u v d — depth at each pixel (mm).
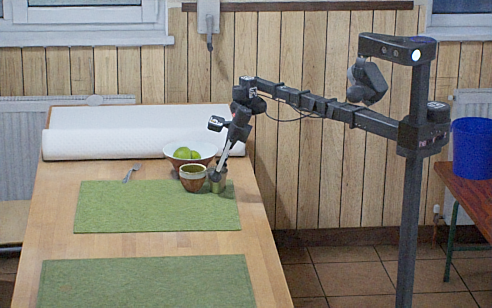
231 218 3479
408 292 3185
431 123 3011
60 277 3088
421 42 2916
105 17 4638
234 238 3352
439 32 4742
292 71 4730
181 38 4629
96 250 3261
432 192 4998
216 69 4691
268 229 3417
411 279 3177
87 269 3136
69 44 4557
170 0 4568
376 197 4977
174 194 3652
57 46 4585
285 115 4796
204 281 3079
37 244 3292
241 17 4625
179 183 3741
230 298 2990
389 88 4803
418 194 3087
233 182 3768
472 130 4695
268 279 3105
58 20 4622
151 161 3939
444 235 5074
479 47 4783
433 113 3050
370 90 2995
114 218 3465
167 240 3332
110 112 4433
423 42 2916
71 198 3618
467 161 4549
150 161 3938
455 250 4657
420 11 4699
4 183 4666
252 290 3034
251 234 3381
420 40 2931
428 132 3011
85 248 3272
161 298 2983
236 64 4693
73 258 3209
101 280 3075
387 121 3141
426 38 2951
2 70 4595
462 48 4776
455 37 4723
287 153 4859
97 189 3681
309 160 4881
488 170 4560
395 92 4813
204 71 4689
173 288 3038
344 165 4907
